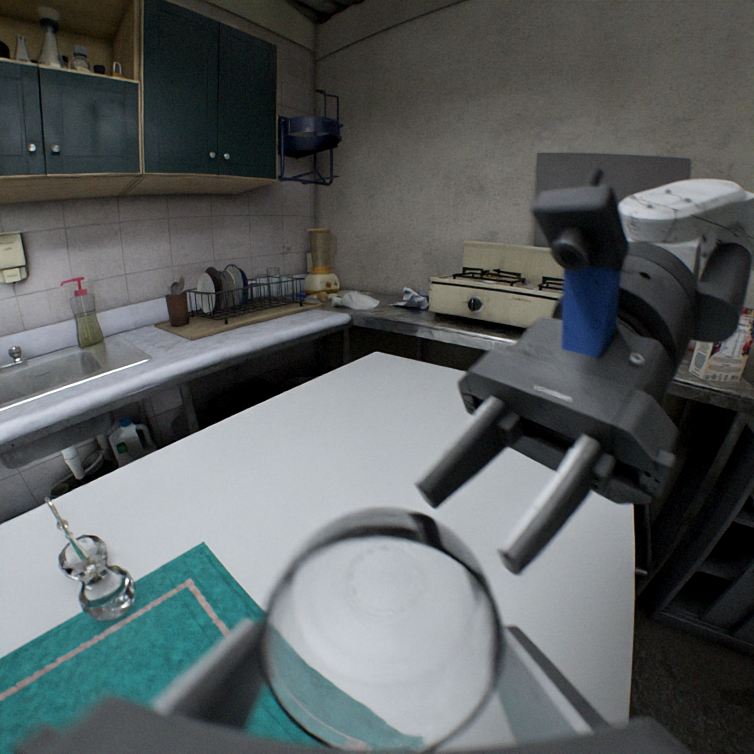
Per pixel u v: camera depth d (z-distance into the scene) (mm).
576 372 134
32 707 150
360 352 1907
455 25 964
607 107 797
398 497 470
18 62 423
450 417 691
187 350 840
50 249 817
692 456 915
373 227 1591
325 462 551
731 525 742
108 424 746
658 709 537
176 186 1010
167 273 1217
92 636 223
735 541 721
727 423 715
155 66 673
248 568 343
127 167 736
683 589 799
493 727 179
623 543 339
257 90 967
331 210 1713
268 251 1610
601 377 127
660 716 520
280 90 1333
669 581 754
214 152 939
